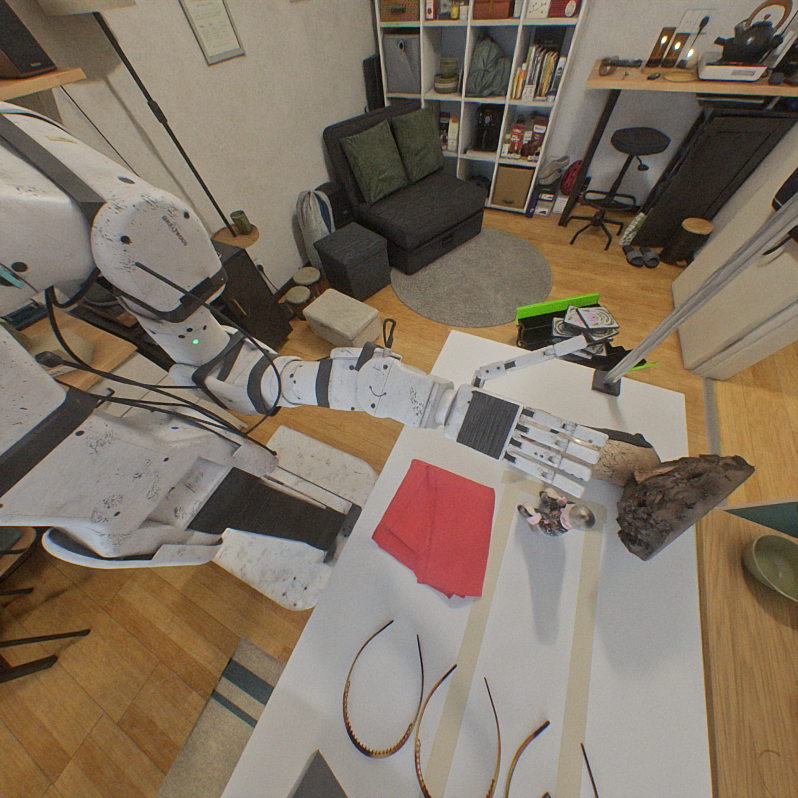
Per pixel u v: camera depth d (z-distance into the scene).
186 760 0.905
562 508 0.432
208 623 1.095
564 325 1.466
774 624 0.644
